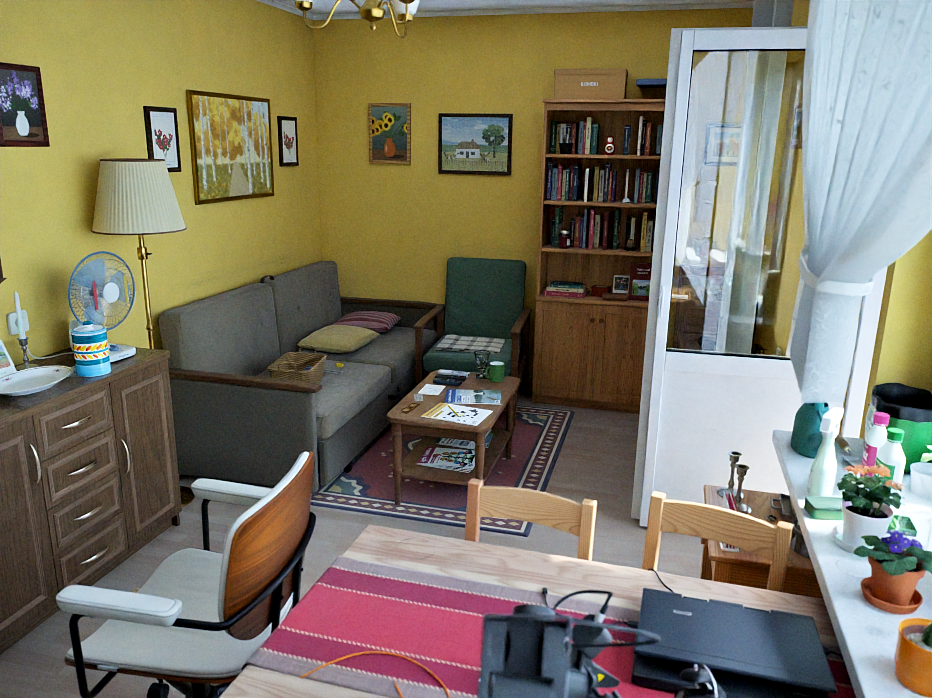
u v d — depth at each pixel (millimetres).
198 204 3987
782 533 1726
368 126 5159
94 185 3283
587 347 4841
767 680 1332
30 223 2971
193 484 2238
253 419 3593
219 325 3917
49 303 3097
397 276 5385
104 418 2854
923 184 953
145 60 3528
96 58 3232
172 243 3835
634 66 4621
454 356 4581
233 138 4256
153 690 2311
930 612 1448
